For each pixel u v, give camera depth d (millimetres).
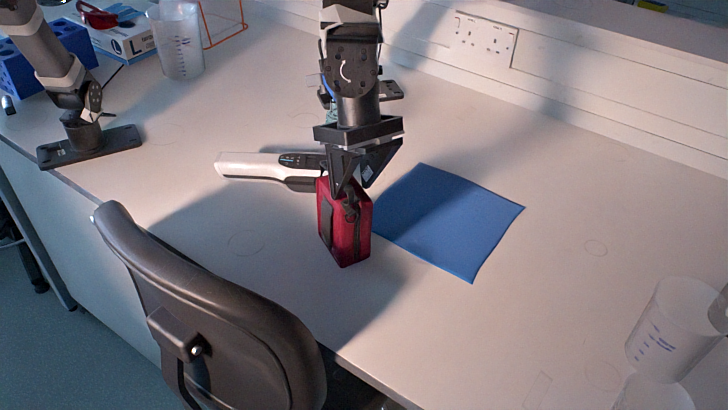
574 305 785
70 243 1404
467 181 991
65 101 950
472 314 769
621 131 1090
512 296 795
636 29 977
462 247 866
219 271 815
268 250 850
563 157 1056
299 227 890
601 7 1050
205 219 898
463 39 1176
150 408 1588
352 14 618
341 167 709
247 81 1242
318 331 740
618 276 829
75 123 985
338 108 680
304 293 789
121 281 1316
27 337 1755
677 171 1033
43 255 1642
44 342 1743
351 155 685
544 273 830
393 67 1311
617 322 764
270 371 710
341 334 738
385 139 685
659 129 1042
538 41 1090
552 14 1015
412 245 866
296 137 1081
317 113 1149
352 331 742
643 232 904
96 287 1498
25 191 1387
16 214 1512
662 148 1060
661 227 914
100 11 1296
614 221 922
